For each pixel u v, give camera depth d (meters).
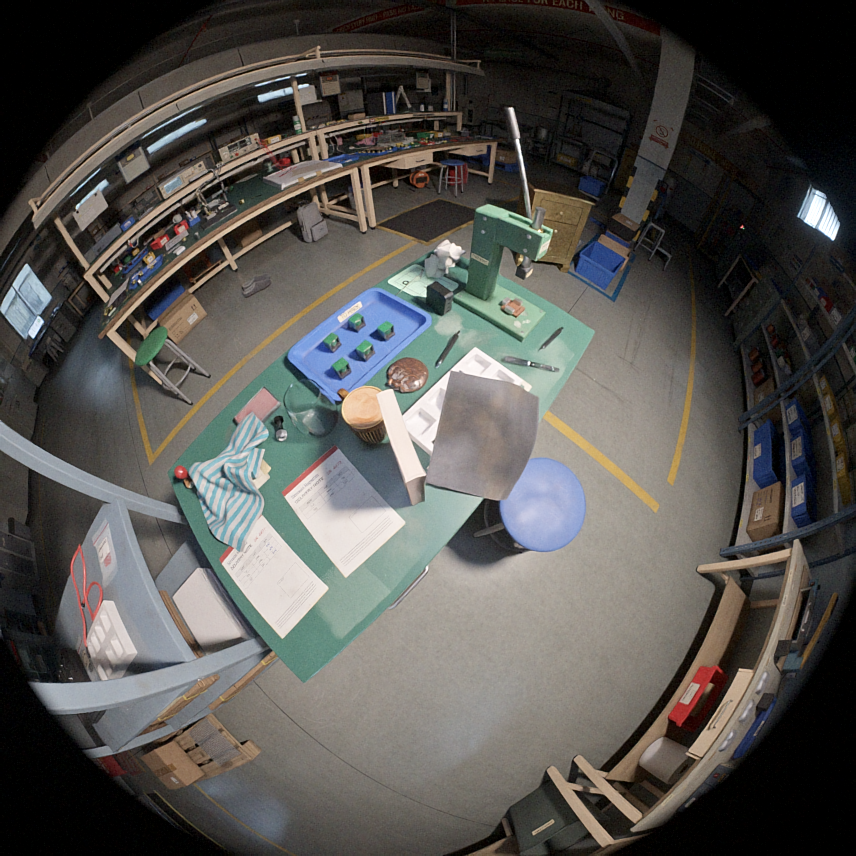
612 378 1.500
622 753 0.479
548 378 0.600
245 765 0.516
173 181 0.997
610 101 1.932
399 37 1.316
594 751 0.550
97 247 0.836
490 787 0.531
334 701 0.819
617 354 1.586
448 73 1.672
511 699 0.806
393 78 4.040
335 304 1.820
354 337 0.664
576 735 0.641
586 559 1.072
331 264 2.065
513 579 1.065
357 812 0.424
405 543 0.461
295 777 0.537
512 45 1.890
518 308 0.664
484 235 0.525
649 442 1.305
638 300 1.873
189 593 0.558
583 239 2.314
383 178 3.082
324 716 0.774
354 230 2.341
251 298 1.946
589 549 1.091
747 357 1.449
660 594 0.931
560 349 0.638
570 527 0.730
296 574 0.434
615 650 0.845
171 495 1.239
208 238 1.215
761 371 1.182
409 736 0.736
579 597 0.997
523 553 1.092
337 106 4.110
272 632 0.383
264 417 0.562
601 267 1.758
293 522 0.478
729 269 1.944
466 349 0.639
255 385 0.617
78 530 1.046
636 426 1.353
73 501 1.152
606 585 1.004
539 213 0.414
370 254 2.100
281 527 0.473
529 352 0.634
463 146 2.166
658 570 0.991
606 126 2.714
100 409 1.569
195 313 1.799
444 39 2.177
